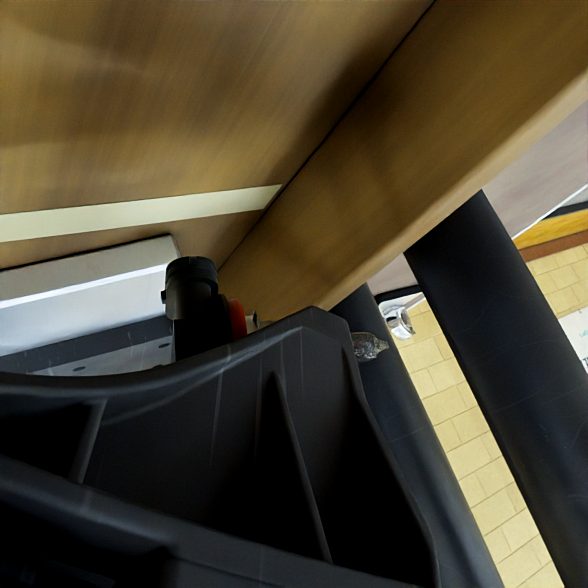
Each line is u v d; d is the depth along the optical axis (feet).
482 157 0.478
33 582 0.244
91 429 0.274
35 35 0.392
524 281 0.622
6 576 0.241
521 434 0.562
